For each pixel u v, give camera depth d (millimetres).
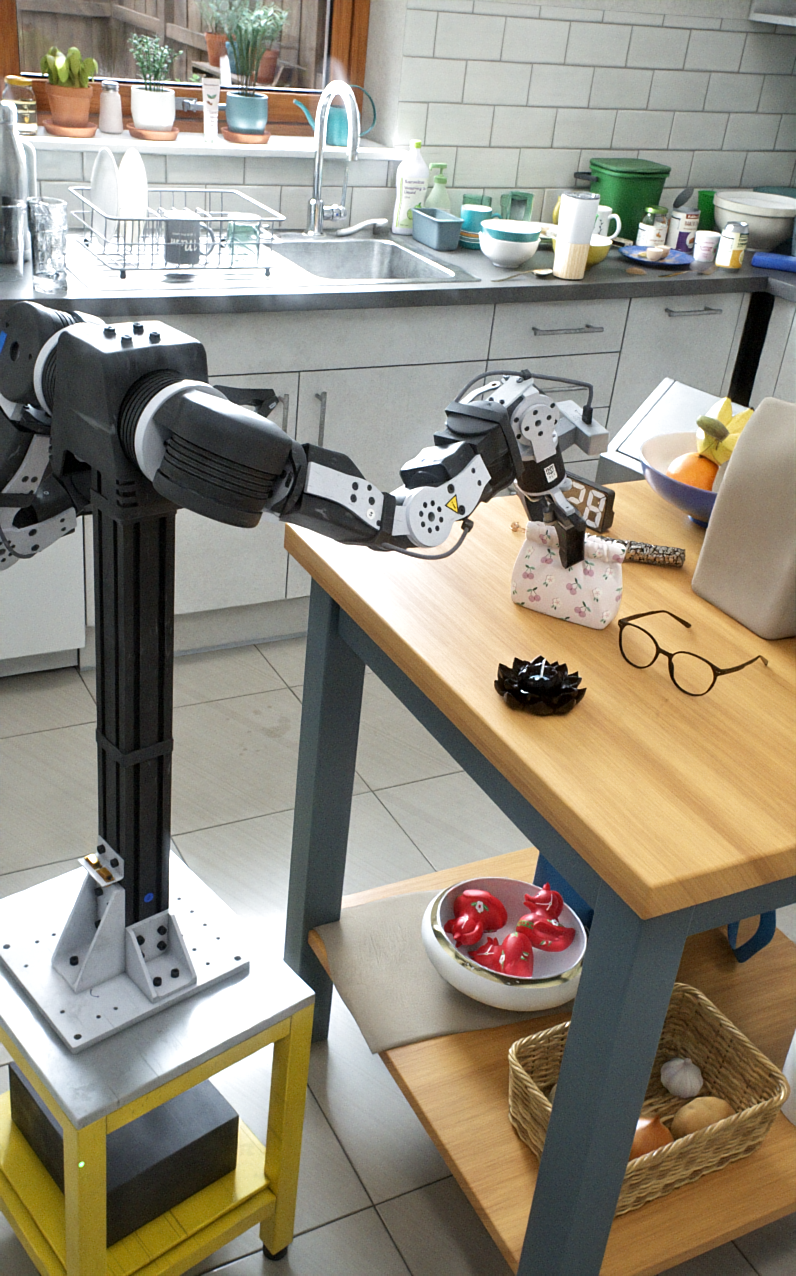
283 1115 1607
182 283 2696
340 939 1942
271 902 2382
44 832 2501
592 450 1389
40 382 1255
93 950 1473
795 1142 1695
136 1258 1572
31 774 2664
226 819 2590
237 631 3199
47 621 2855
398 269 3248
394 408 3025
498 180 3516
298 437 2942
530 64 3403
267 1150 1667
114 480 1181
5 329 1307
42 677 3003
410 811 2674
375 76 3369
